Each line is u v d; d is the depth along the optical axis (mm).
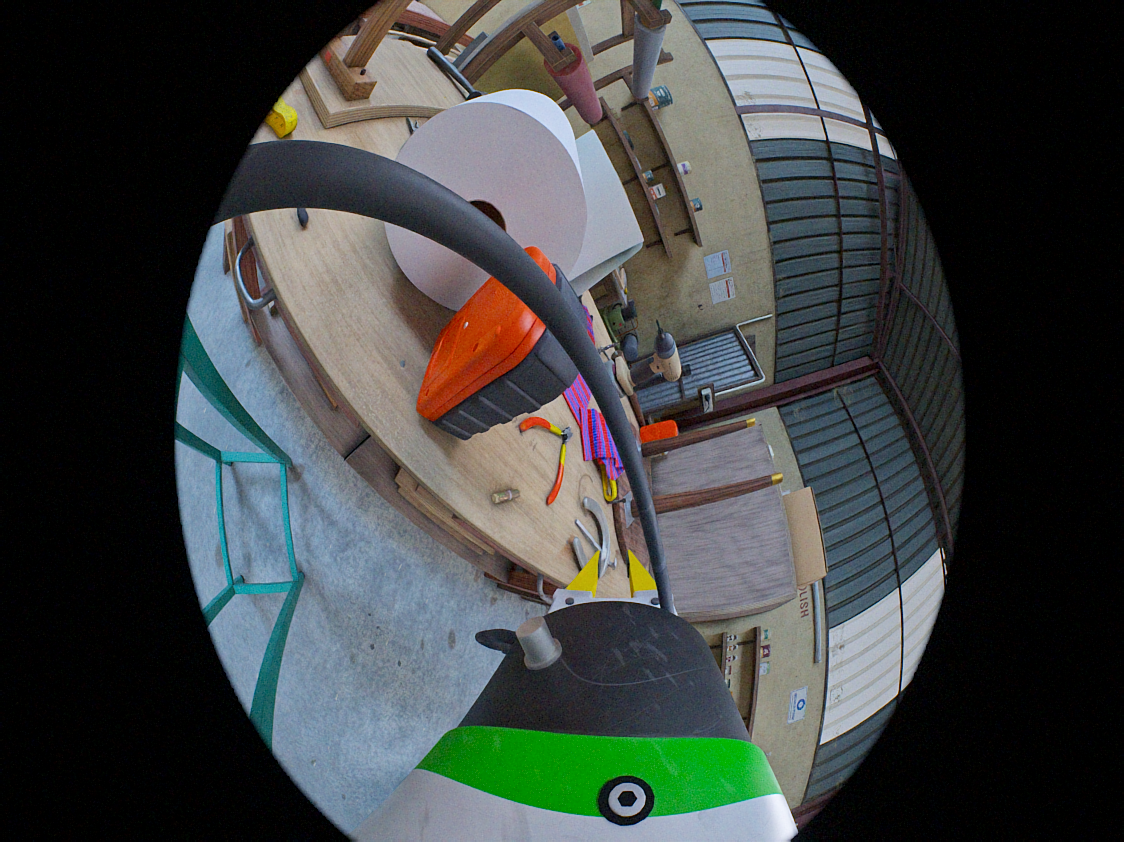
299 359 329
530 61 299
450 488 204
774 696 786
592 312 657
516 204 139
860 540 856
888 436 819
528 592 986
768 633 1124
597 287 2176
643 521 64
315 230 75
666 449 697
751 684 1010
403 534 744
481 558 862
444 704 616
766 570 502
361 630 459
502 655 994
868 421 1173
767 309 1782
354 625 441
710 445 891
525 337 117
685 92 729
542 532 311
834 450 1528
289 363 295
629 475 60
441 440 204
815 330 1655
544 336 122
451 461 210
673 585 680
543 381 138
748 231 1381
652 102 832
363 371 138
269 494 258
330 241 94
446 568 881
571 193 135
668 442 691
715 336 2199
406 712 452
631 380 615
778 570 472
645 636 52
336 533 490
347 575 486
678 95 776
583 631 57
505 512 261
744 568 558
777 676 887
